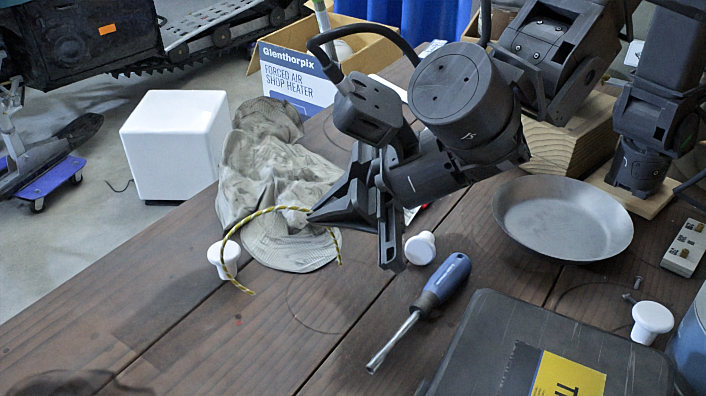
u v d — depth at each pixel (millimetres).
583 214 622
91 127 2452
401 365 474
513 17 820
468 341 392
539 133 669
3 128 2063
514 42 399
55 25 2150
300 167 679
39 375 468
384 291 544
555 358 379
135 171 2060
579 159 669
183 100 2134
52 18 2132
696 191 674
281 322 513
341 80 373
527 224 609
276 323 512
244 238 607
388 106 393
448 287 520
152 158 2020
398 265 402
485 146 367
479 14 873
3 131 2067
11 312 1736
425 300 506
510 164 399
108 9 2272
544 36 386
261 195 621
